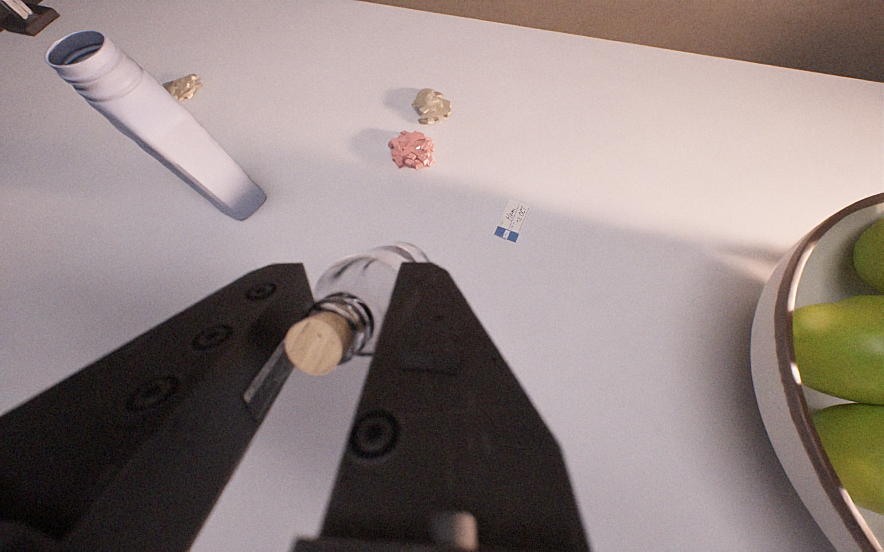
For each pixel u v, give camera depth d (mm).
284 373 88
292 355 79
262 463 256
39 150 401
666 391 267
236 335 70
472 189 355
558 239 327
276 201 357
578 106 399
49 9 505
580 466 248
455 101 410
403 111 406
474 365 61
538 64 432
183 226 348
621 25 501
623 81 414
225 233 343
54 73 460
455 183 359
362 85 428
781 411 185
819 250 254
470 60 440
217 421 64
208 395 61
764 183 345
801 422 173
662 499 238
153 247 339
